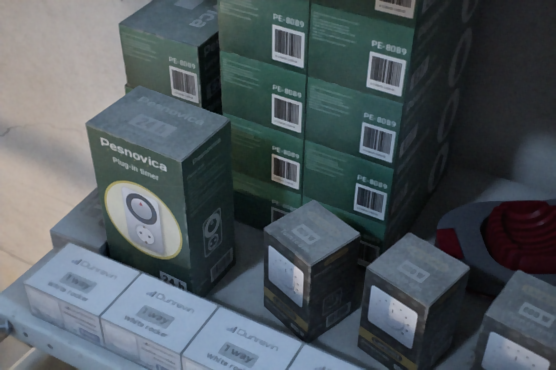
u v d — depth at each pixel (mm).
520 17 661
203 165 538
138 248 600
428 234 677
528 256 609
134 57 623
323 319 577
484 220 666
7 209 1296
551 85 683
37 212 1255
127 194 566
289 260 544
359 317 602
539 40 665
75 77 1006
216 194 571
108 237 614
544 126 709
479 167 769
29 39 1008
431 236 675
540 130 713
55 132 1100
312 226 555
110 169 559
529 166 741
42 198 1222
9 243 1363
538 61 676
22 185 1229
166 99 567
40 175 1186
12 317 603
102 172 566
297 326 578
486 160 760
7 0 984
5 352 1422
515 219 662
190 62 596
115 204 582
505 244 619
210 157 542
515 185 731
